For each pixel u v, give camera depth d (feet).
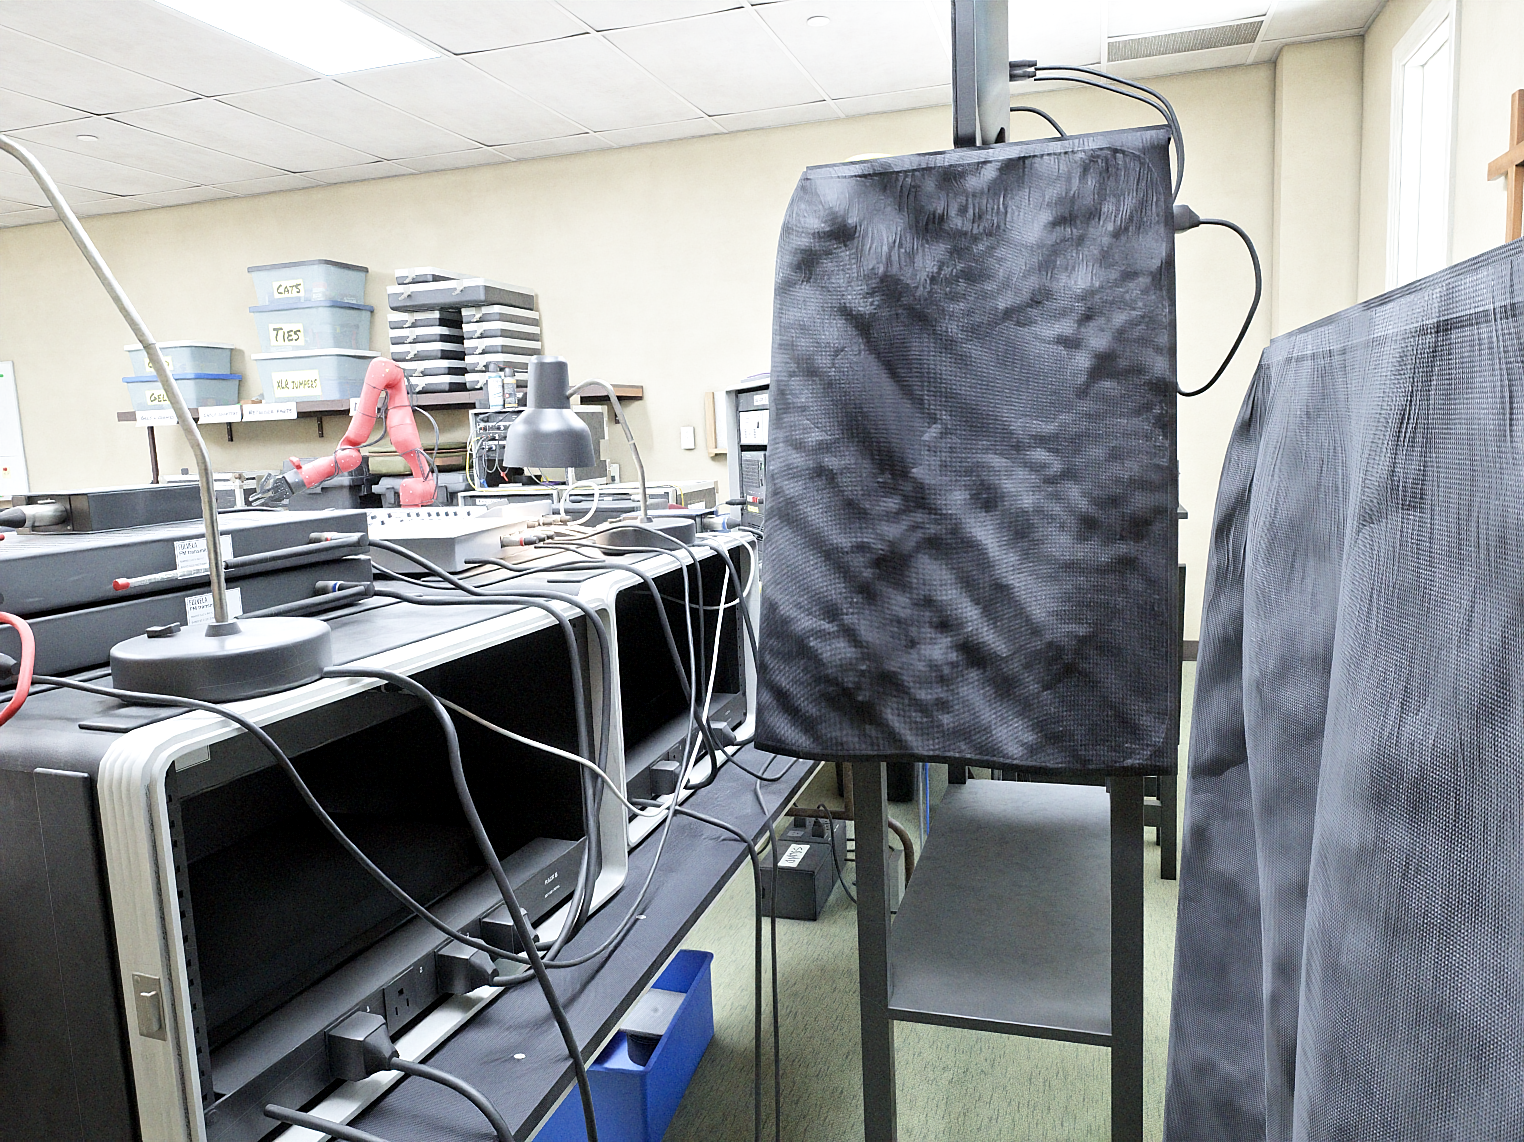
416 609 3.458
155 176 19.073
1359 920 1.267
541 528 5.132
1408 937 1.182
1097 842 6.256
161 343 20.254
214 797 3.525
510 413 17.172
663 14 12.630
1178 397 16.362
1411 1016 1.181
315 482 11.729
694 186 18.174
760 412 8.551
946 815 6.783
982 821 6.657
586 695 3.570
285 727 3.026
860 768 4.491
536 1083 2.580
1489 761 1.041
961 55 4.375
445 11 12.236
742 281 18.150
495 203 19.315
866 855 4.536
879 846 4.513
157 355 2.345
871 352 4.062
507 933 2.992
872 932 4.576
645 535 4.625
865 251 4.063
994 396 4.065
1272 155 15.545
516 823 3.794
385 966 2.750
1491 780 1.040
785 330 4.174
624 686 5.734
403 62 13.863
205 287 21.454
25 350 23.078
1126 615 3.978
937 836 6.450
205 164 18.402
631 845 3.938
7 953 2.183
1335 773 1.346
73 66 13.464
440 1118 2.463
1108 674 4.017
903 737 4.326
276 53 13.330
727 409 9.289
